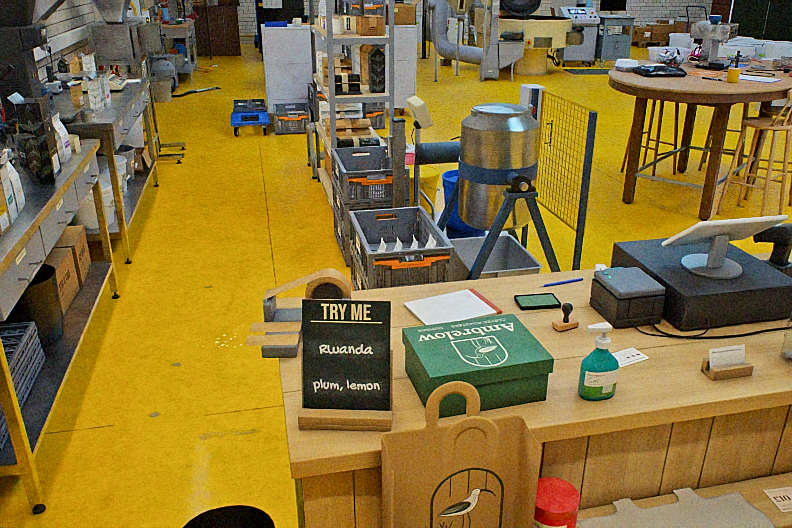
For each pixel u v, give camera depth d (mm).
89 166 3340
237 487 2448
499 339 1428
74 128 3884
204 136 7540
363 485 1318
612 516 1444
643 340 1630
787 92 4622
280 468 2543
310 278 1654
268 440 2694
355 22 4958
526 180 3257
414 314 1741
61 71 5258
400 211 3647
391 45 4482
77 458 2586
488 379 1335
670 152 5904
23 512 2324
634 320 1681
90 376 3109
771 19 13039
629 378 1478
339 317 1302
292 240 4669
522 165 3395
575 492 1334
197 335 3461
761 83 4698
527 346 1402
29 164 2684
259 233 4790
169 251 4484
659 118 5836
